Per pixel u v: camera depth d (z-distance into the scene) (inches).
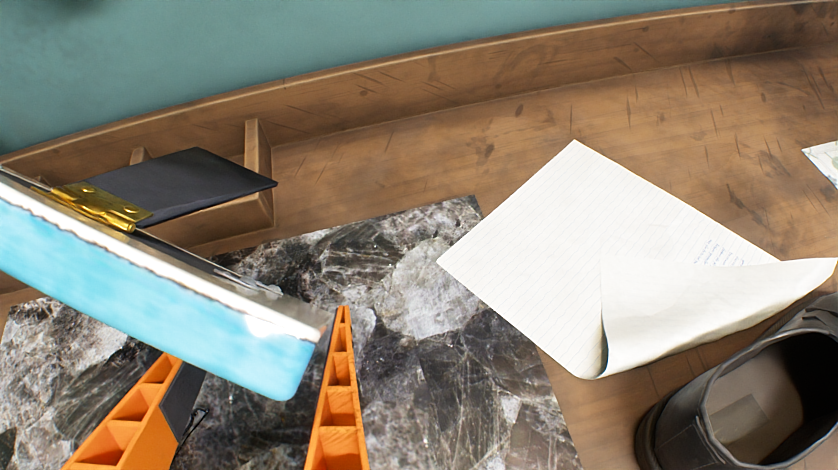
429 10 17.39
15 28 13.60
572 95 20.67
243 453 12.43
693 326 13.05
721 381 11.57
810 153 17.69
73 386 13.83
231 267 16.25
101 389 13.74
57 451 12.56
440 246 16.17
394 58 18.20
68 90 15.96
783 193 16.58
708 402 11.27
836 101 19.65
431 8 17.34
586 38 19.22
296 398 13.31
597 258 15.44
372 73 18.24
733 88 20.46
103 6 14.07
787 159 17.61
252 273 16.04
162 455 5.26
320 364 13.90
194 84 17.34
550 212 16.73
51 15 13.71
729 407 11.12
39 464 12.32
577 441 12.12
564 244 15.87
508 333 14.09
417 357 13.84
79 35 14.54
